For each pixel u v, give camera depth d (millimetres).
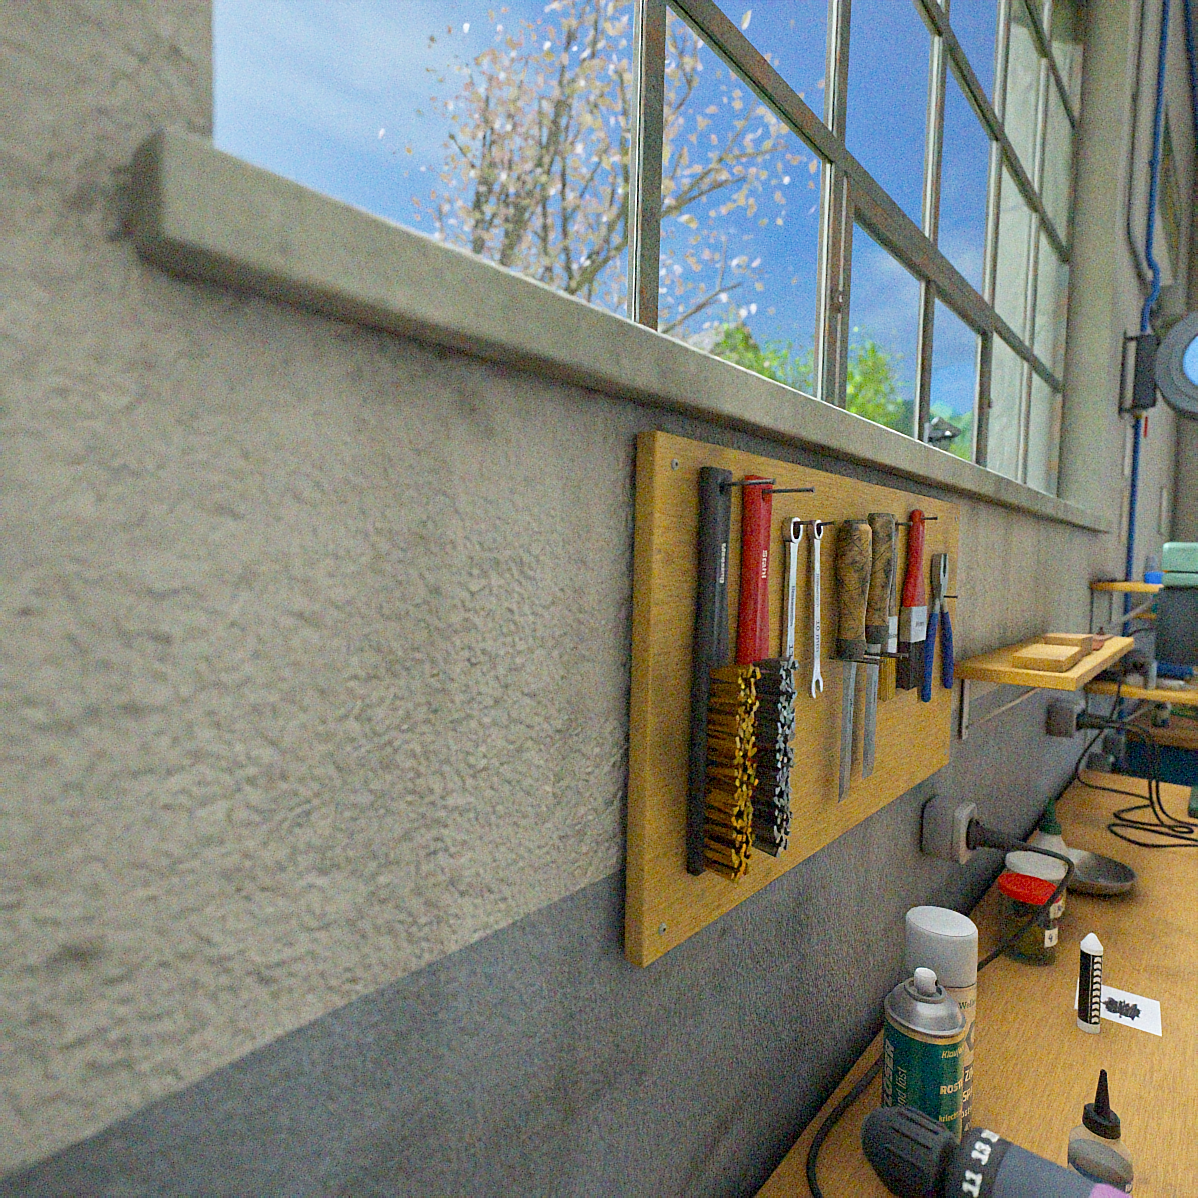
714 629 507
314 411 319
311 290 287
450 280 329
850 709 690
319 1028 334
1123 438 2470
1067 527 1738
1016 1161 396
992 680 1020
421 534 364
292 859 321
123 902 272
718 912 558
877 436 724
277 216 269
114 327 261
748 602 552
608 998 496
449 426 374
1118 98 2063
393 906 362
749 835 511
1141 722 2843
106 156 256
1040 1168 391
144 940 278
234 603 298
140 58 262
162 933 283
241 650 301
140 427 269
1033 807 1585
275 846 315
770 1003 681
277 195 269
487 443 393
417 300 316
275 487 308
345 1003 344
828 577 682
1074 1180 385
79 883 261
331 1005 338
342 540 332
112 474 263
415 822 370
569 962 464
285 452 310
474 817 399
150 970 280
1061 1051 838
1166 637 1702
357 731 343
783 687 540
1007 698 1358
